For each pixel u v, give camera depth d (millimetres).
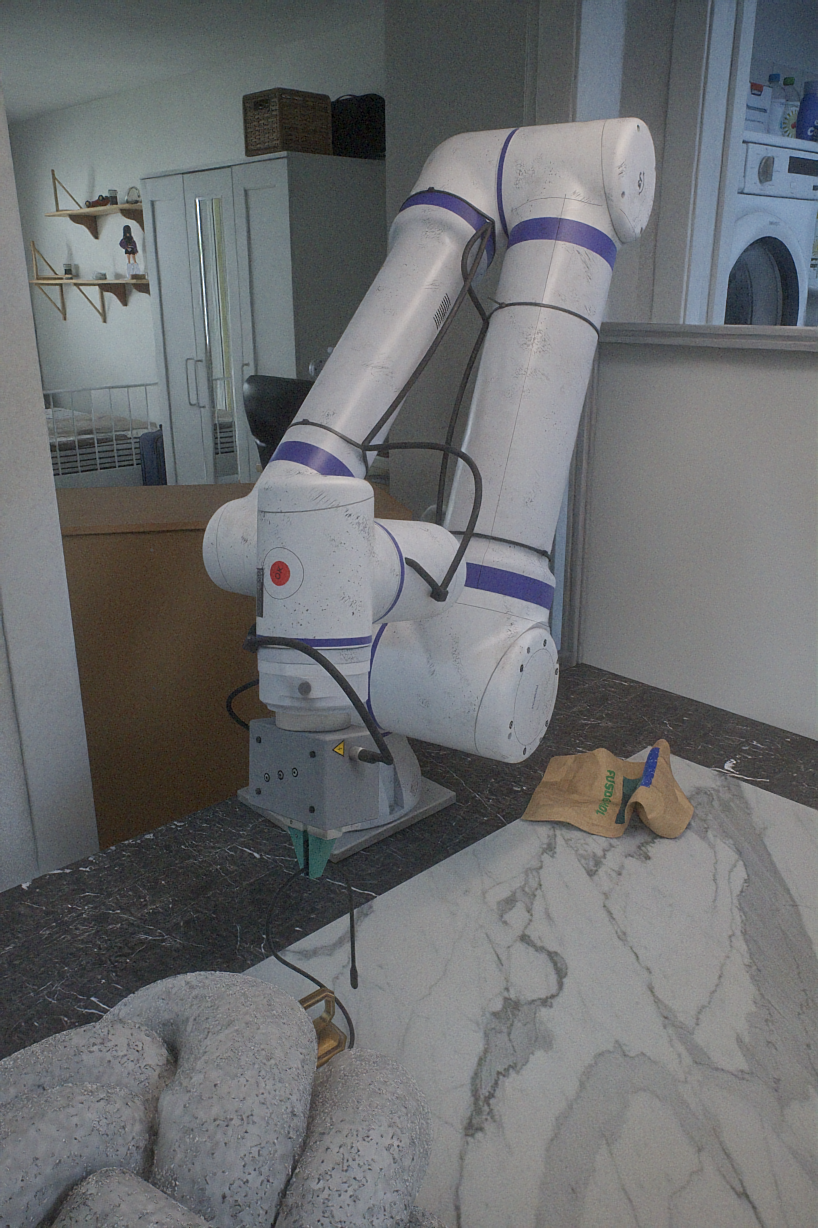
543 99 1743
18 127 6481
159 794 2404
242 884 1103
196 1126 557
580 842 1181
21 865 1334
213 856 1157
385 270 1127
